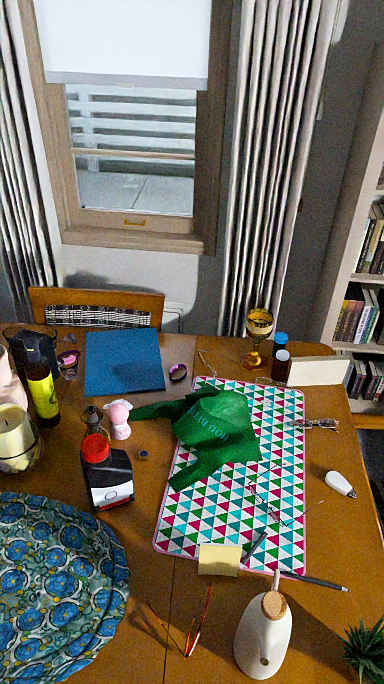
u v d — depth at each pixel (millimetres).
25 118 1851
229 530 1057
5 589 949
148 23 1691
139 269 2343
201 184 2089
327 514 1097
